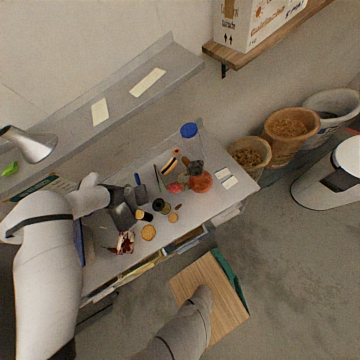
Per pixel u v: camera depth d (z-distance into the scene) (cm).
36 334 18.6
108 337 148.4
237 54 56.1
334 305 111.9
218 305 70.5
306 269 122.7
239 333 120.1
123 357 138.5
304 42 93.4
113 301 160.0
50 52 50.0
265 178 153.7
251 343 116.3
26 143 51.6
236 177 82.6
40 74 52.6
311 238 129.4
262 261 132.9
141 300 151.4
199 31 63.1
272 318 117.8
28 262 21.5
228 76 85.7
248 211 153.7
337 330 107.5
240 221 152.2
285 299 119.5
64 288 21.1
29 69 50.9
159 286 151.2
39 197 26.0
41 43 48.1
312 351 107.1
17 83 52.3
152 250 80.5
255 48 54.1
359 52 127.6
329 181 88.0
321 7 53.0
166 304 143.0
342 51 116.7
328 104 131.8
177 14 56.3
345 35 105.5
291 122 123.0
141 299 151.8
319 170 103.9
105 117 53.0
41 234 23.5
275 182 157.1
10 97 54.1
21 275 20.9
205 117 102.7
